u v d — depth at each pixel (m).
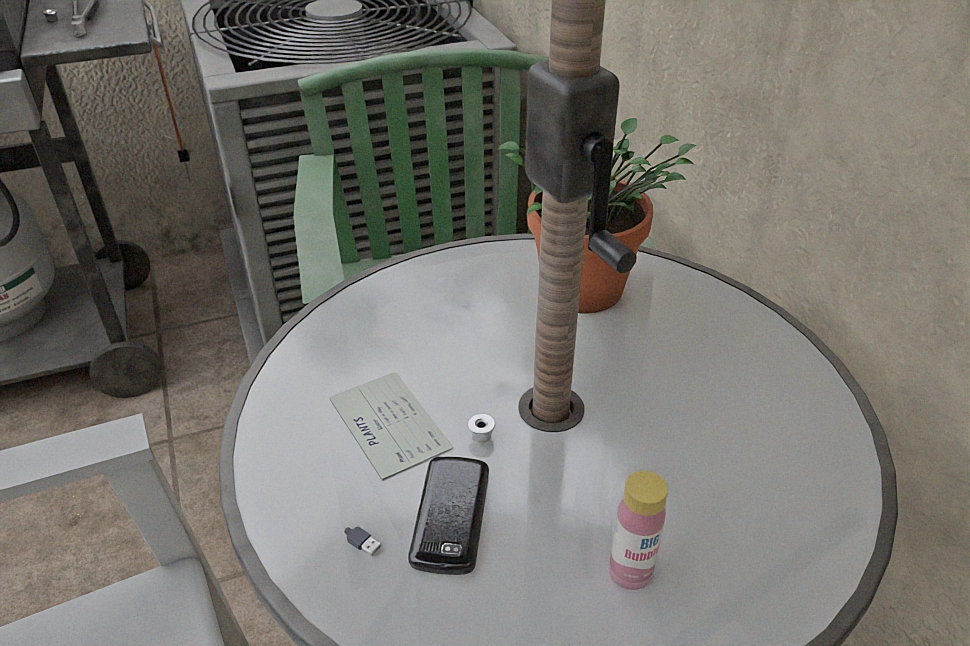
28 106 1.397
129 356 1.797
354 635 0.628
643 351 0.891
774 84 1.016
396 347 0.896
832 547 0.691
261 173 1.562
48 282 1.849
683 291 0.978
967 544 0.894
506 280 0.995
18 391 1.882
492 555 0.685
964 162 0.788
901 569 1.002
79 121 2.010
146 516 0.961
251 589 1.476
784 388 0.845
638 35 1.287
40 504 1.626
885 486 0.741
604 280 0.903
